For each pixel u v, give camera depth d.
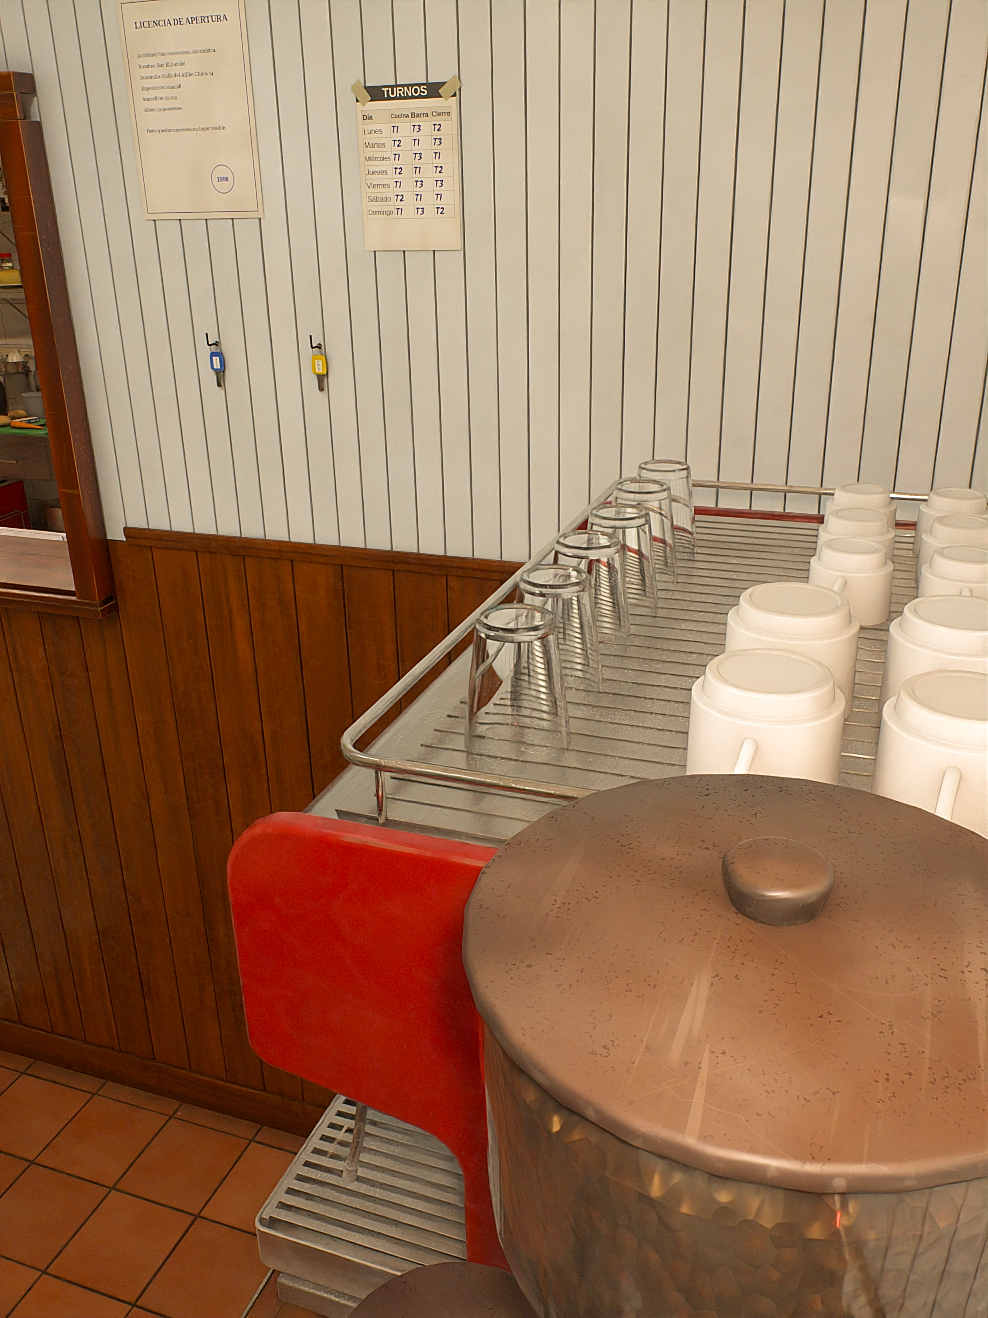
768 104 1.366
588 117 1.443
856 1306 0.295
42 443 5.093
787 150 1.377
